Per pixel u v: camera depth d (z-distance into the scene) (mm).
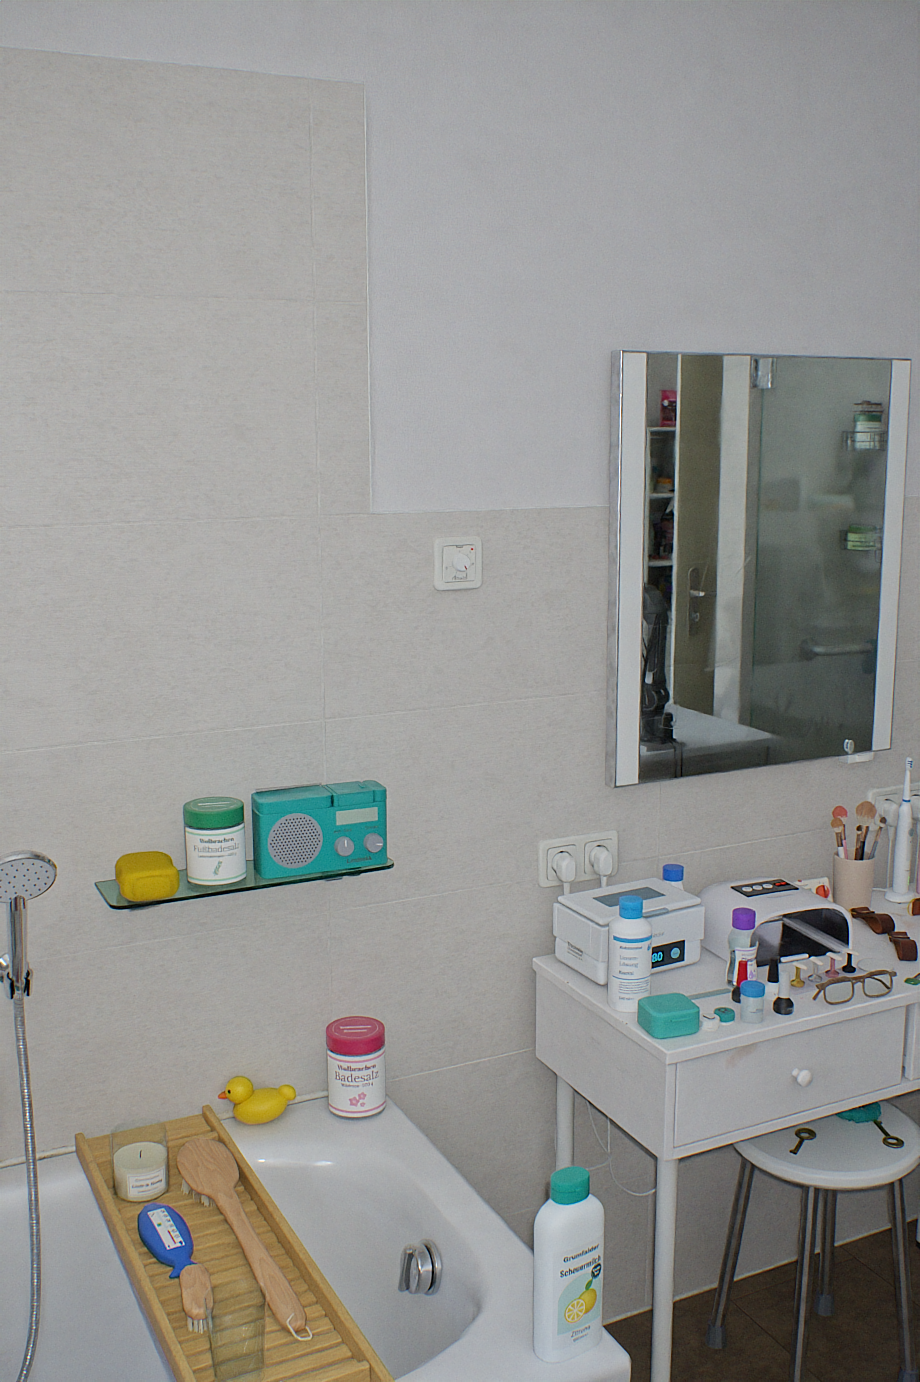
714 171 2180
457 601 2097
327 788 1978
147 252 1808
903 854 2444
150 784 1934
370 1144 1989
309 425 1947
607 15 2051
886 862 2590
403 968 2165
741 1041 1931
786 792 2451
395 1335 1892
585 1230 1498
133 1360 1934
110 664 1880
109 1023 1967
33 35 1710
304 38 1859
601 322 2136
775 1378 2324
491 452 2091
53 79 1720
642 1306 2512
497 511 2101
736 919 2071
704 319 2218
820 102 2246
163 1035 2006
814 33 2219
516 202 2039
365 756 2074
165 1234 1707
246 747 1988
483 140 1999
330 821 1947
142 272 1810
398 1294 1900
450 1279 1777
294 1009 2093
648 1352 2396
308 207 1892
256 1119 2024
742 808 2412
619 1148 2422
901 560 2478
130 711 1904
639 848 2328
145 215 1799
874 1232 2745
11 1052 1910
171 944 1988
